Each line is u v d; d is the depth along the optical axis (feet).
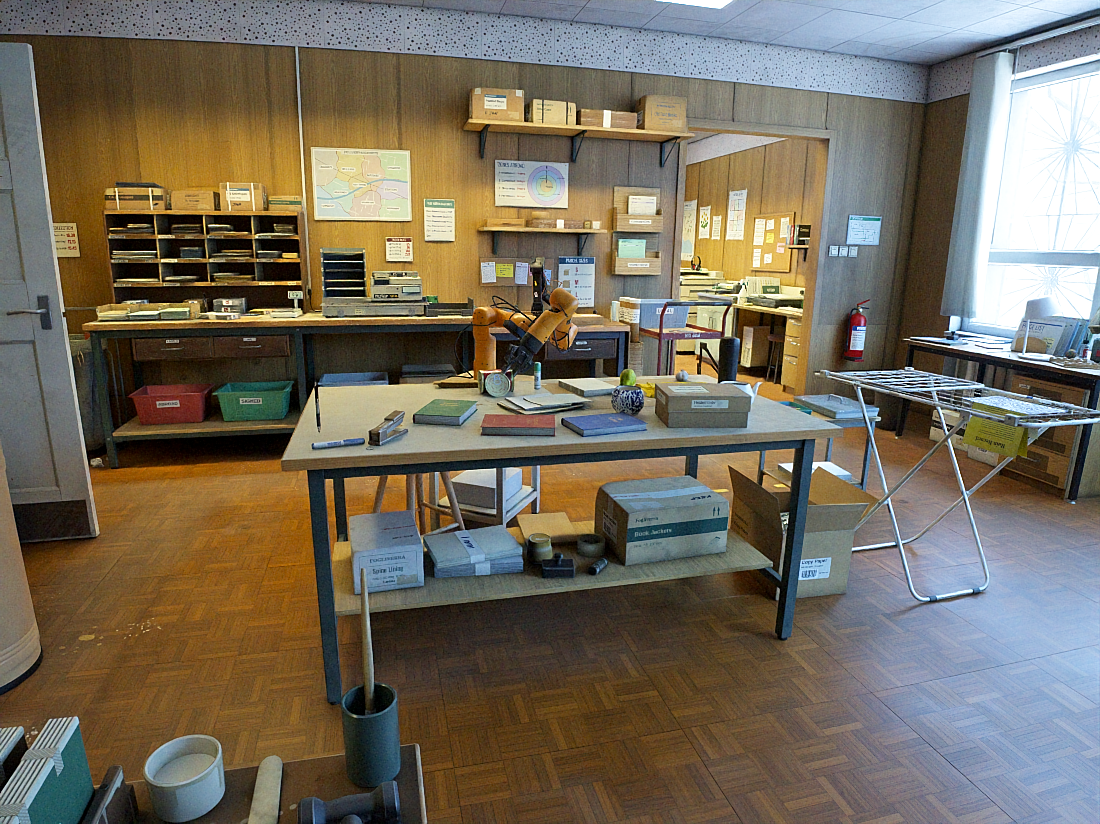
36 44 12.245
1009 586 8.444
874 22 13.963
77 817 1.756
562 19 14.445
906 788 5.163
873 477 12.700
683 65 15.387
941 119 16.771
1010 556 9.316
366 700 2.260
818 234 17.413
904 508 11.128
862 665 6.795
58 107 12.598
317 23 13.348
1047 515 10.843
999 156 15.087
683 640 7.246
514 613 7.754
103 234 13.340
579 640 7.227
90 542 9.330
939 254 17.137
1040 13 12.849
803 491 6.808
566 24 14.539
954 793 5.099
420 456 5.539
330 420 6.508
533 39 14.449
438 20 13.893
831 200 17.206
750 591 8.324
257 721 5.847
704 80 15.635
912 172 17.605
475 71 14.358
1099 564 9.047
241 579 8.405
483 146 14.725
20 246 8.350
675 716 6.030
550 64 14.665
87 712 5.857
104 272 13.512
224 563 8.824
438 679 6.517
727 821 4.872
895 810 4.949
